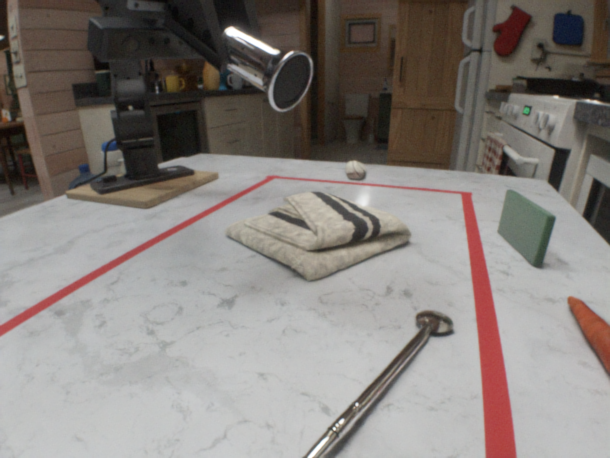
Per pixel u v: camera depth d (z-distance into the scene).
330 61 5.379
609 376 0.206
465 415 0.191
